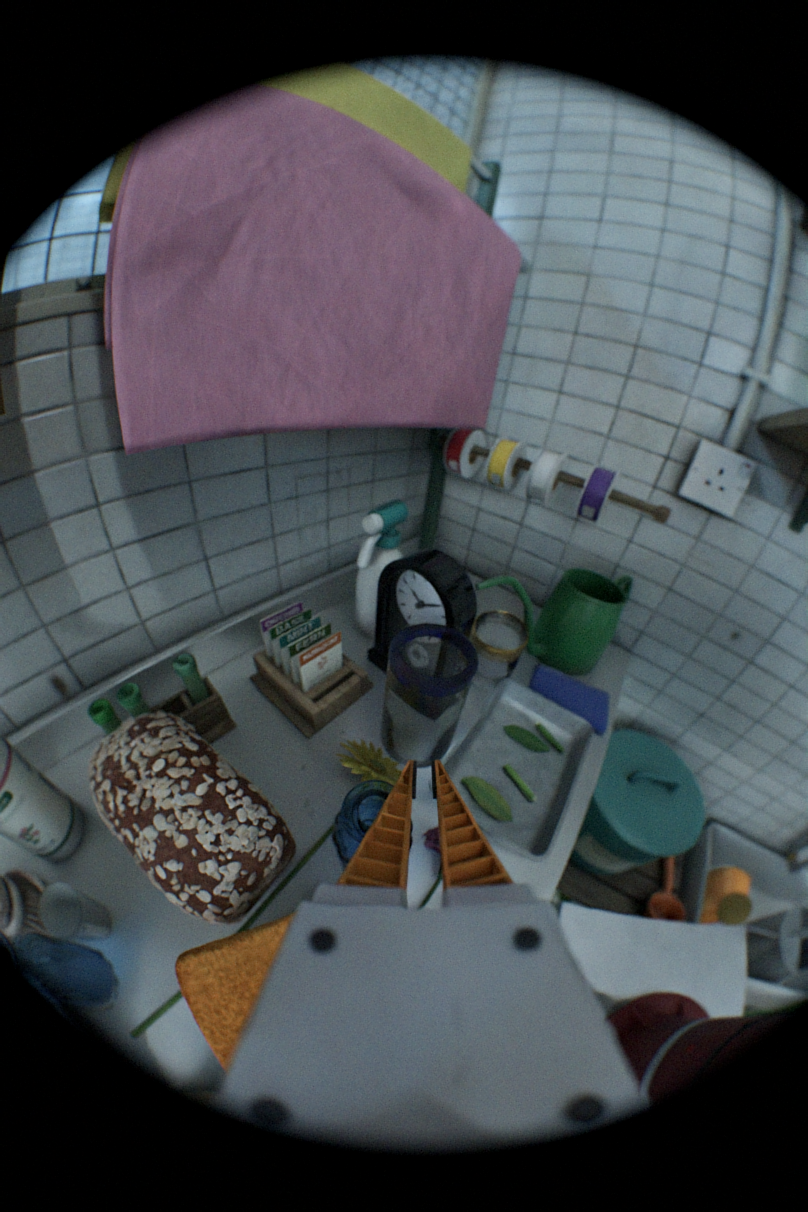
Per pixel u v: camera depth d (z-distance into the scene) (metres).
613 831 0.443
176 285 0.112
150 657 0.352
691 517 0.439
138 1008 0.101
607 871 0.511
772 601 0.399
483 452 0.502
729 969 0.203
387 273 0.206
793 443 0.274
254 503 0.390
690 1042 0.098
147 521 0.289
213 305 0.135
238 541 0.396
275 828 0.199
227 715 0.339
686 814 0.453
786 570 0.370
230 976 0.103
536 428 0.531
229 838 0.173
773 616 0.404
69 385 0.168
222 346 0.154
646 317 0.352
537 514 0.598
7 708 0.204
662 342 0.357
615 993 0.215
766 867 0.493
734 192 0.156
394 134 0.167
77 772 0.243
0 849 0.136
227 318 0.146
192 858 0.155
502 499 0.628
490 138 0.283
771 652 0.422
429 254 0.221
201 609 0.391
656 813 0.455
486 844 0.105
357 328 0.218
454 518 0.714
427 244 0.213
